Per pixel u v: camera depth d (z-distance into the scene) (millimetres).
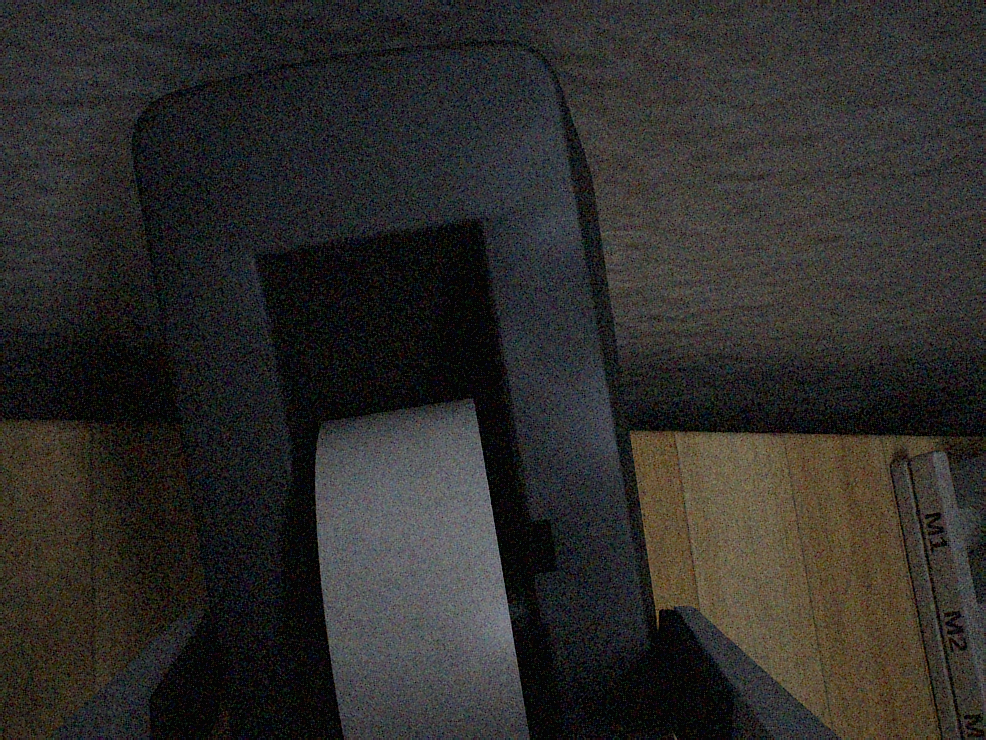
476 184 143
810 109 206
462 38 173
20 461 267
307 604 154
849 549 371
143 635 269
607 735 146
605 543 146
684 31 177
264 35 167
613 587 146
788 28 179
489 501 130
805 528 365
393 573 127
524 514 146
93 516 271
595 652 146
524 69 141
